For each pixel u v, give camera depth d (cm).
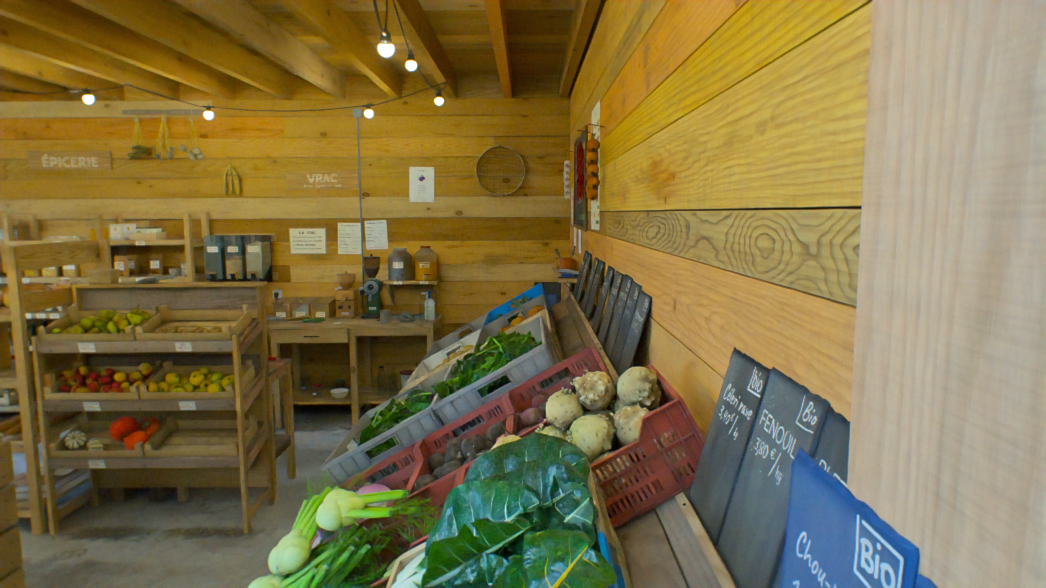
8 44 397.6
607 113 323.2
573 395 154.8
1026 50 31.5
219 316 398.2
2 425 395.6
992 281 33.9
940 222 38.1
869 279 46.1
